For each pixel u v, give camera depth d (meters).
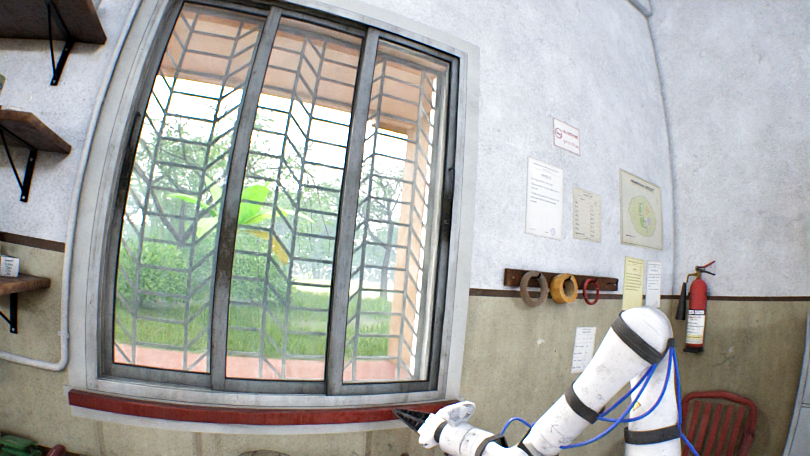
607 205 1.609
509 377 1.268
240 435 0.854
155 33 0.840
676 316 1.783
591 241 1.529
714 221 1.715
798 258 1.222
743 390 1.372
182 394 0.797
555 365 1.381
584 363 1.467
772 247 1.371
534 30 1.491
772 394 1.209
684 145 1.926
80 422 0.653
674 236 1.954
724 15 1.588
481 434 0.649
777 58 1.302
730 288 1.575
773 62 1.331
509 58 1.392
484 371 1.219
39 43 0.640
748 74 1.495
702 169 1.807
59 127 0.688
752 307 1.434
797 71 1.195
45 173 0.668
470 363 1.195
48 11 0.523
